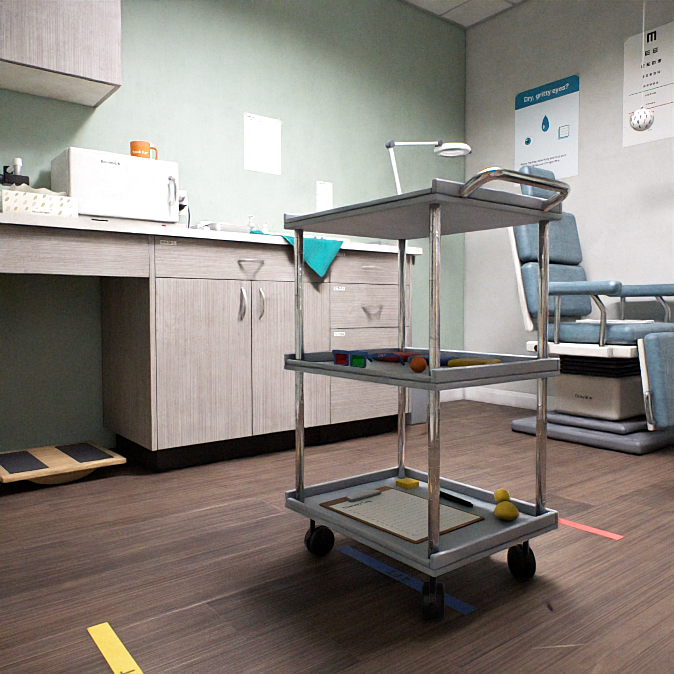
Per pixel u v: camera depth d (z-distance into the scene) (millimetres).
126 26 2622
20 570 1407
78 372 2544
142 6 2662
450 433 2938
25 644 1097
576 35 3355
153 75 2702
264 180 3068
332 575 1378
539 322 1321
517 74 3663
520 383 3703
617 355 2533
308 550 1489
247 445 2490
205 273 2264
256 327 2406
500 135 3772
